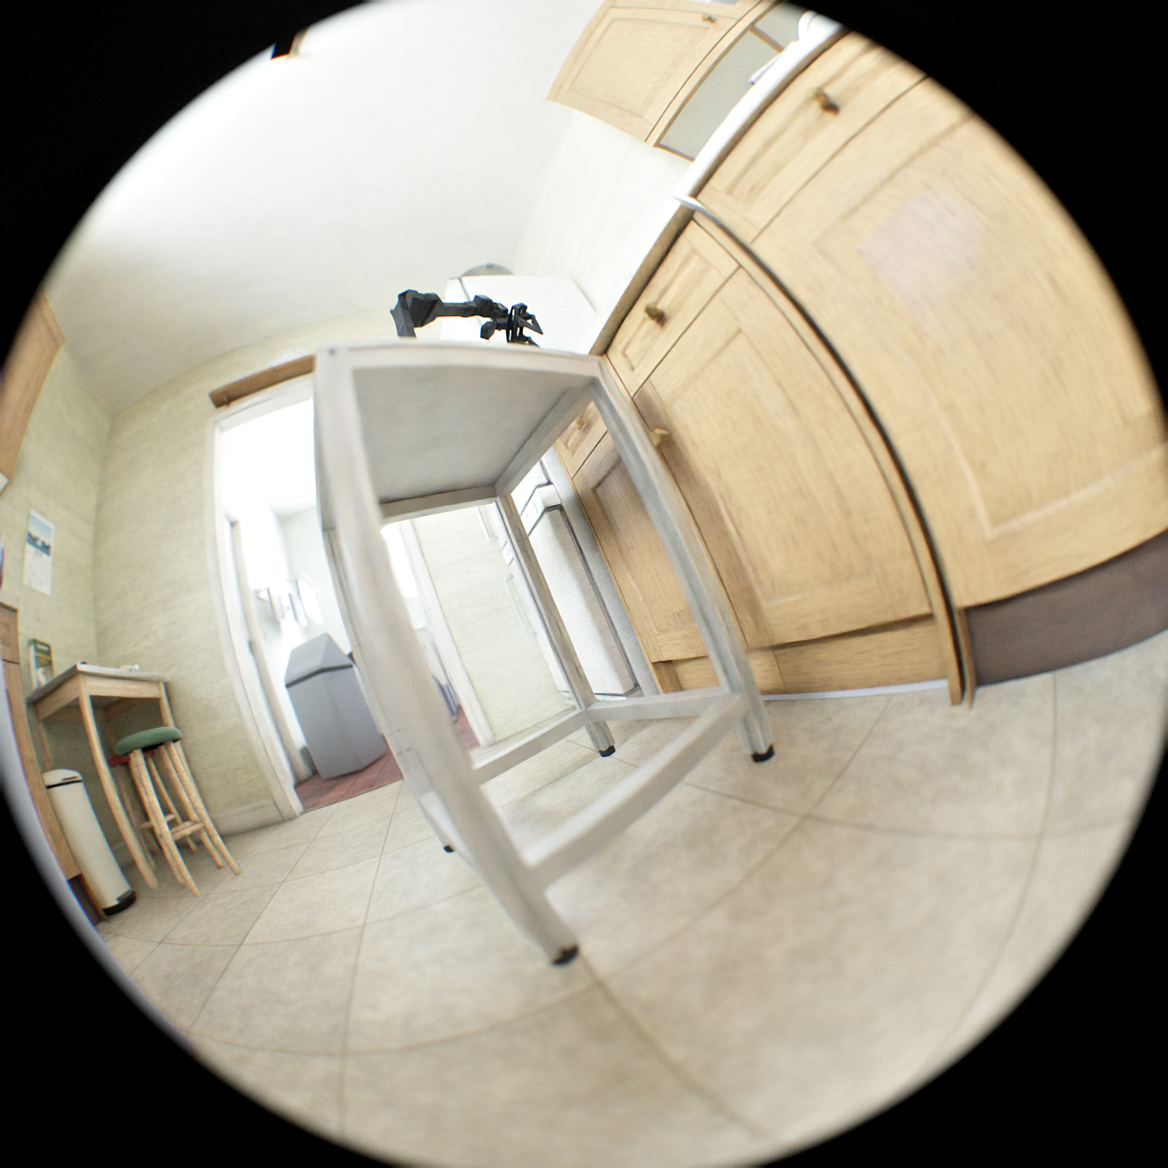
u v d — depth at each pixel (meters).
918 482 0.320
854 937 0.150
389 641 0.295
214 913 0.314
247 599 2.049
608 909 0.338
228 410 1.301
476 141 0.925
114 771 0.598
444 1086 0.084
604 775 0.766
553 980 0.236
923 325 0.232
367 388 0.432
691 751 0.439
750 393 0.511
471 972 0.262
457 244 1.591
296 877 0.545
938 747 0.293
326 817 1.010
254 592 2.185
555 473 1.142
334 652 1.980
